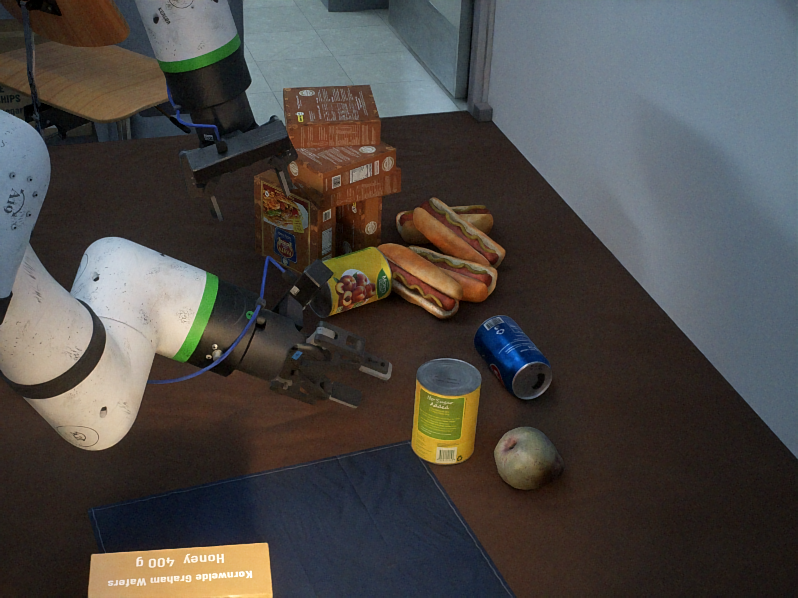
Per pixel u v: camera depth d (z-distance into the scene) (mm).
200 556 1085
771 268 1547
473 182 2161
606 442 1557
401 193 2115
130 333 1310
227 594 1048
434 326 1768
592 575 1358
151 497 1437
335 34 5108
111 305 1314
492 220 1975
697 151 1681
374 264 1773
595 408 1617
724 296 1660
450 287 1755
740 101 1567
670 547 1400
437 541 1392
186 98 1545
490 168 2211
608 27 1884
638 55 1805
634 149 1852
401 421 1578
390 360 1692
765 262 1558
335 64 4826
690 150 1698
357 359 1416
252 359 1405
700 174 1681
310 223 1816
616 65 1874
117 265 1342
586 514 1442
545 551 1387
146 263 1356
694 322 1745
